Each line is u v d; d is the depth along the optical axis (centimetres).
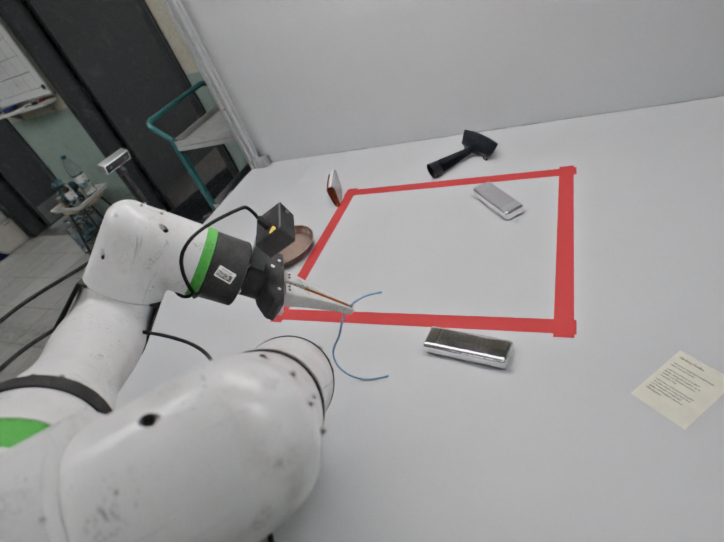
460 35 128.4
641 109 125.4
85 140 313.7
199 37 155.5
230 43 153.5
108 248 57.7
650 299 79.3
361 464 73.5
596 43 119.0
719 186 94.2
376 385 84.3
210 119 223.0
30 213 433.8
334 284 110.9
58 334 51.4
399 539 63.4
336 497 70.8
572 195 107.2
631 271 85.1
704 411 63.1
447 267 102.4
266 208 153.8
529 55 126.2
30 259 398.2
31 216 434.6
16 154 419.5
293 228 63.9
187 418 22.7
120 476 21.7
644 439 62.9
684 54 114.5
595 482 60.9
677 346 71.4
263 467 21.9
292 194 155.4
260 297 67.2
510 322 85.2
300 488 23.3
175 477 21.5
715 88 117.3
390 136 157.8
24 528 20.2
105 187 330.2
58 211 320.4
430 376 82.0
